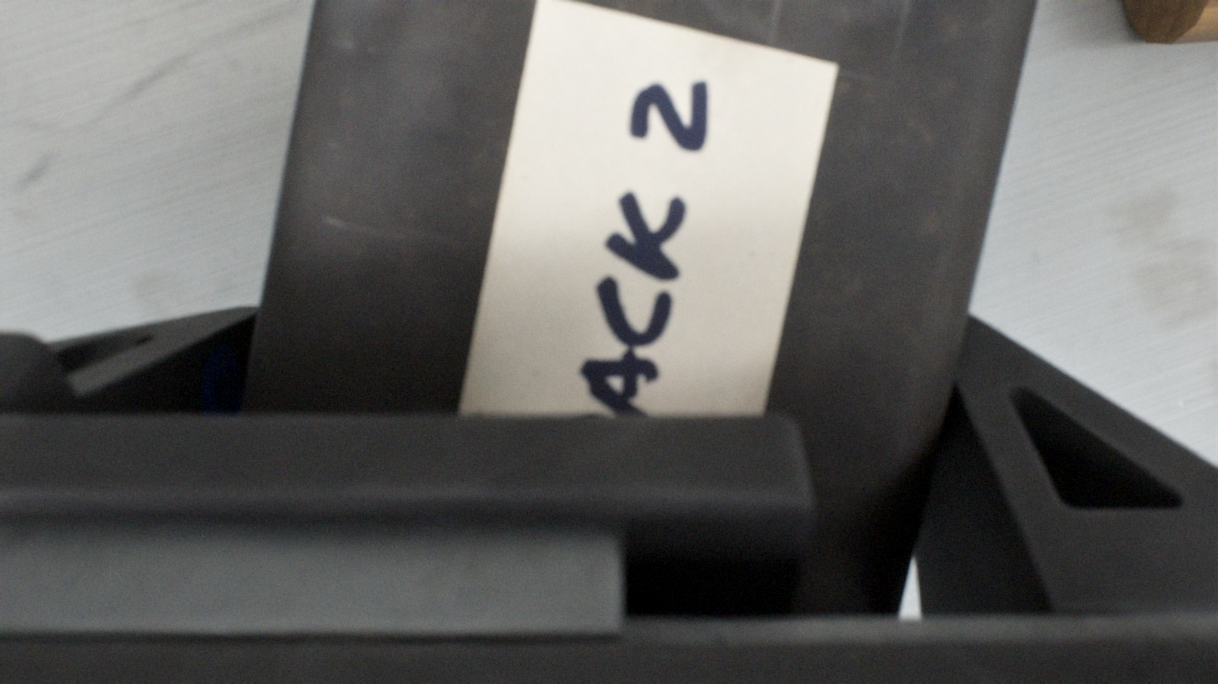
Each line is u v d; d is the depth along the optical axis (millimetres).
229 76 191
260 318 92
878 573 98
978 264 99
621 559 56
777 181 92
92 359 95
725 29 91
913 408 96
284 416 62
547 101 89
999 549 90
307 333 90
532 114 89
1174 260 215
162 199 192
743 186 92
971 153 95
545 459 59
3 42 186
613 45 89
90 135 189
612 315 91
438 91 88
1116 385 217
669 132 90
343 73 88
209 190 192
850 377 95
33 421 62
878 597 98
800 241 93
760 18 91
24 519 59
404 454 59
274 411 90
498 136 89
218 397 99
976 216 96
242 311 111
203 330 100
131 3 188
